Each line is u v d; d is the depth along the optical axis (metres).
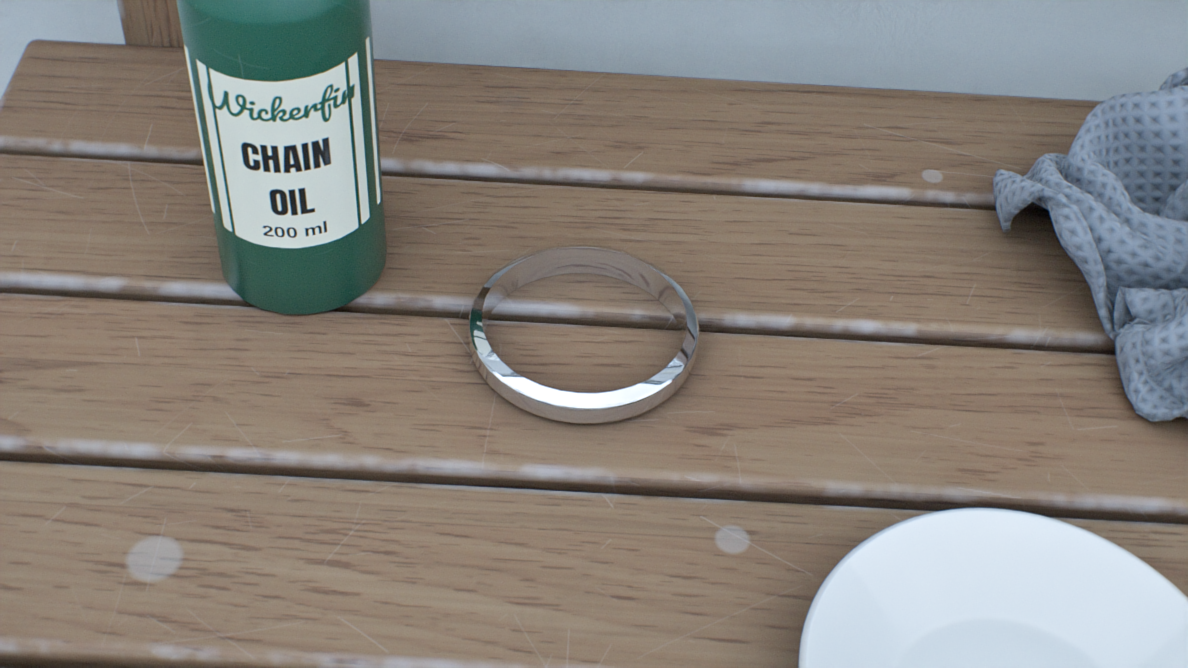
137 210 0.512
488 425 0.456
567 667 0.401
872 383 0.475
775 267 0.509
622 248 0.511
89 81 0.558
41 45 0.572
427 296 0.492
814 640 0.382
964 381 0.477
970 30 0.653
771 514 0.438
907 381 0.476
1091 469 0.455
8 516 0.424
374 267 0.488
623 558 0.425
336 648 0.401
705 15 0.652
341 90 0.430
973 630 0.405
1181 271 0.485
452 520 0.431
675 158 0.545
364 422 0.454
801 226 0.523
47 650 0.398
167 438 0.446
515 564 0.422
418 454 0.447
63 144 0.535
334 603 0.410
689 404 0.465
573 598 0.415
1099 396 0.476
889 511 0.441
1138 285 0.490
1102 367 0.484
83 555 0.417
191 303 0.493
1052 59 0.662
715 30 0.657
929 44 0.659
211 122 0.436
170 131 0.541
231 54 0.413
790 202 0.531
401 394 0.462
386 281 0.495
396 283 0.495
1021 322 0.496
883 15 0.649
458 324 0.483
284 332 0.477
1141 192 0.528
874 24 0.652
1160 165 0.522
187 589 0.411
